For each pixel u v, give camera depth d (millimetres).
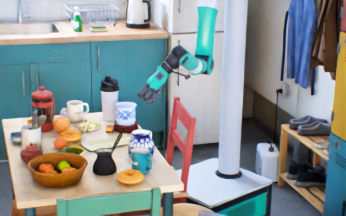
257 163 4623
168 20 4842
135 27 4902
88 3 5187
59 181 2615
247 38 5557
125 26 4986
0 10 5018
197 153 5044
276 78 5075
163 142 5078
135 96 4905
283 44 4721
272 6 5056
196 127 5064
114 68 4797
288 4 4800
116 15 5277
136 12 4889
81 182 2698
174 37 4804
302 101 4697
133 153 2761
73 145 2942
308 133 4148
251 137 5398
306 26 4422
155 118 5001
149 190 2432
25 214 2585
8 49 4548
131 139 2892
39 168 2708
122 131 3253
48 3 5102
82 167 2656
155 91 3139
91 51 4714
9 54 4559
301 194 4156
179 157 4961
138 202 2427
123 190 2632
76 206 2356
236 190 3700
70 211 2357
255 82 5461
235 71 3676
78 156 2775
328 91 4342
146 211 3684
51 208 3127
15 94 4651
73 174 2624
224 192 3672
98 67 4717
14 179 2717
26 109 4704
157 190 2424
